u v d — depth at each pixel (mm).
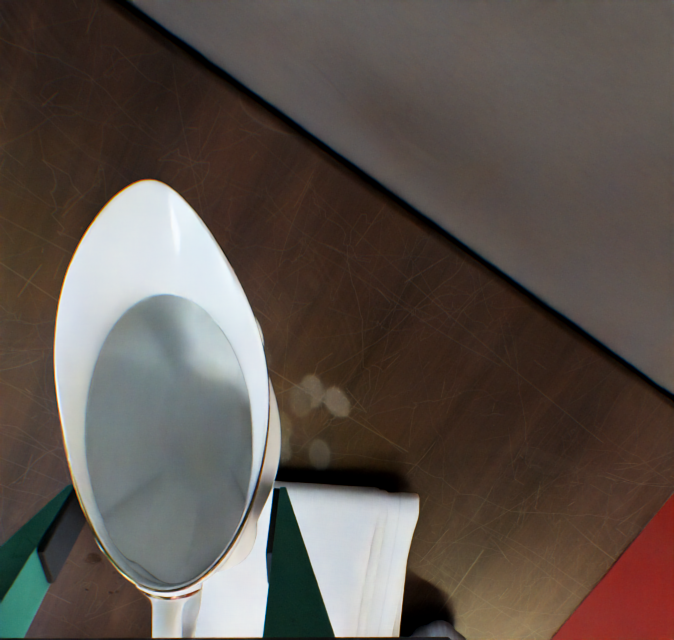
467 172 194
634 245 160
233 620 377
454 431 387
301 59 189
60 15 270
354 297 341
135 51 279
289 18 158
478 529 422
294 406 364
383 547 386
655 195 122
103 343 166
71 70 279
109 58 279
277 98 275
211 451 236
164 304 196
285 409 364
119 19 273
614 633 865
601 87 96
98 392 192
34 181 296
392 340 355
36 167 293
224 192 309
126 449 214
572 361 377
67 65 278
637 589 835
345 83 184
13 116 283
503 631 467
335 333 349
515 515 421
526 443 398
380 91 169
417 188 272
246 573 372
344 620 381
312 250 327
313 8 141
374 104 186
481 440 392
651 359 320
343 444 380
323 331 347
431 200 278
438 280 344
